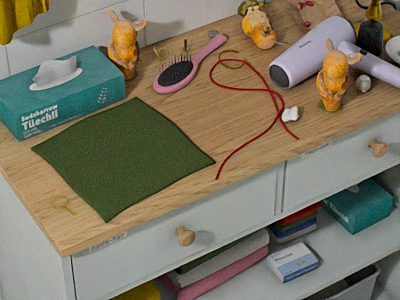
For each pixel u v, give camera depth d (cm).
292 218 227.3
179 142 185.2
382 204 234.4
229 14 217.7
